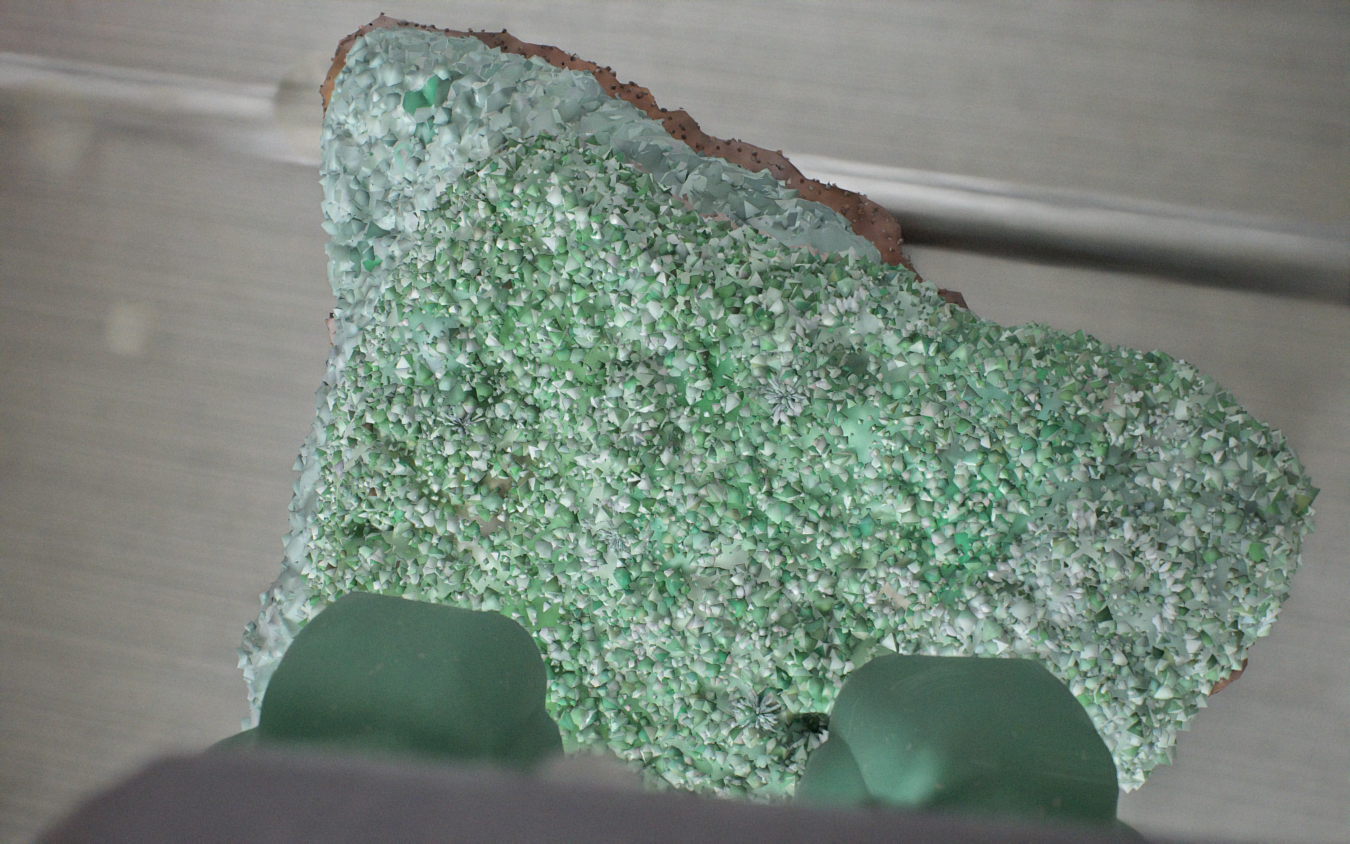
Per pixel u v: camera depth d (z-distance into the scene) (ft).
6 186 0.719
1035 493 0.557
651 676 0.574
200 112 0.698
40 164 0.716
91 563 0.705
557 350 0.585
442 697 0.405
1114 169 0.640
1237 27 0.634
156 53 0.709
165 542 0.700
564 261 0.583
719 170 0.615
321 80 0.696
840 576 0.567
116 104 0.705
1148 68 0.639
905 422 0.561
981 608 0.544
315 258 0.693
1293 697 0.621
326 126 0.654
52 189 0.715
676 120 0.648
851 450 0.567
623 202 0.587
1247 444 0.539
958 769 0.407
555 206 0.585
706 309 0.573
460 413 0.588
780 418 0.566
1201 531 0.539
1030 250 0.642
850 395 0.564
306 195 0.695
